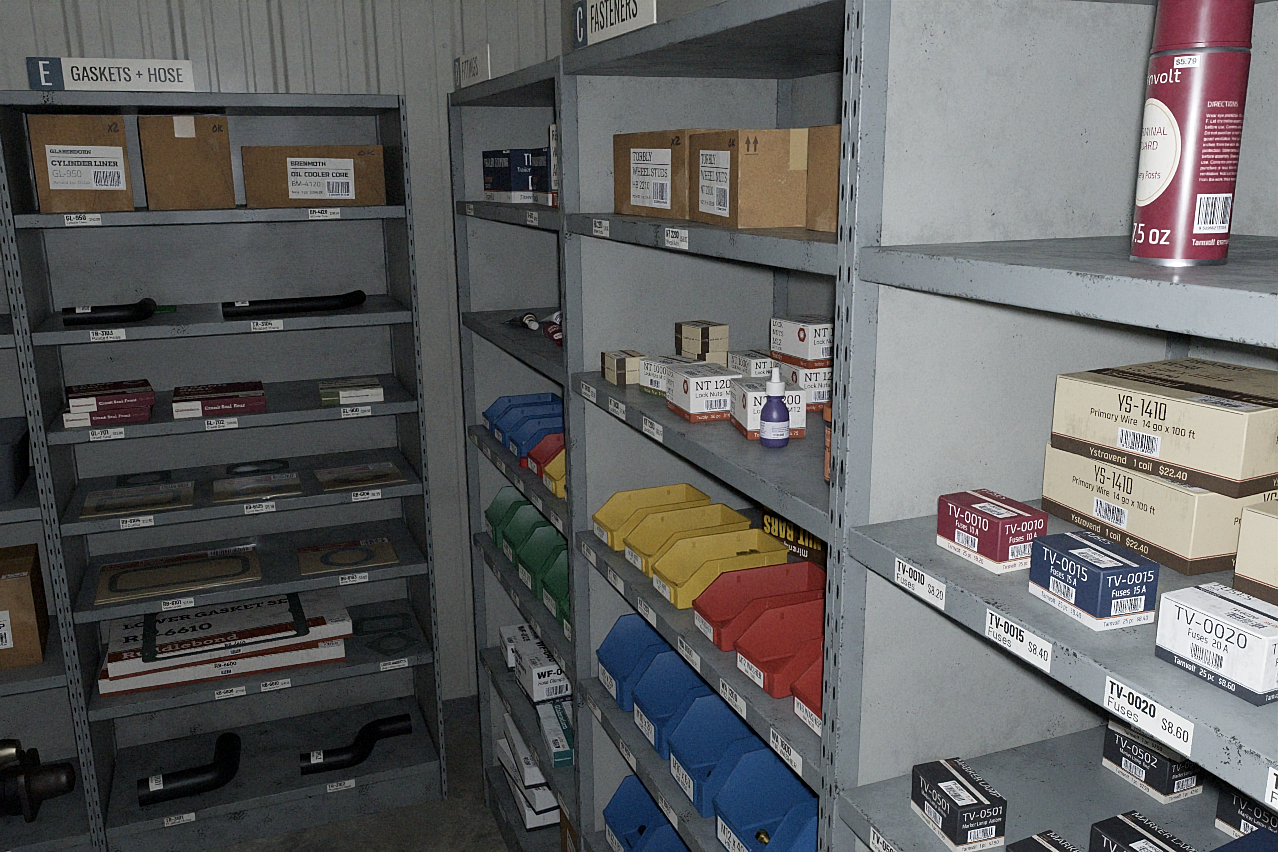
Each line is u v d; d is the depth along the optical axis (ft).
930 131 3.341
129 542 10.055
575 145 5.966
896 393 3.512
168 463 10.028
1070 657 2.621
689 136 4.949
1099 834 3.259
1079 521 3.487
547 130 8.922
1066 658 2.634
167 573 9.394
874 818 3.598
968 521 3.191
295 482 9.510
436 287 10.730
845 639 3.632
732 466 4.316
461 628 11.627
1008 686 3.988
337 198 8.884
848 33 3.224
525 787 8.929
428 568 9.665
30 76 7.733
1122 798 3.693
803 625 4.784
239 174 9.707
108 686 9.092
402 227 9.290
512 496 9.424
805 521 3.796
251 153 8.623
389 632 10.294
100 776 9.362
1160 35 2.531
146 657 9.073
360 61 10.008
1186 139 2.508
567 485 6.484
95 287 9.481
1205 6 2.438
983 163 3.439
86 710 8.857
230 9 9.520
